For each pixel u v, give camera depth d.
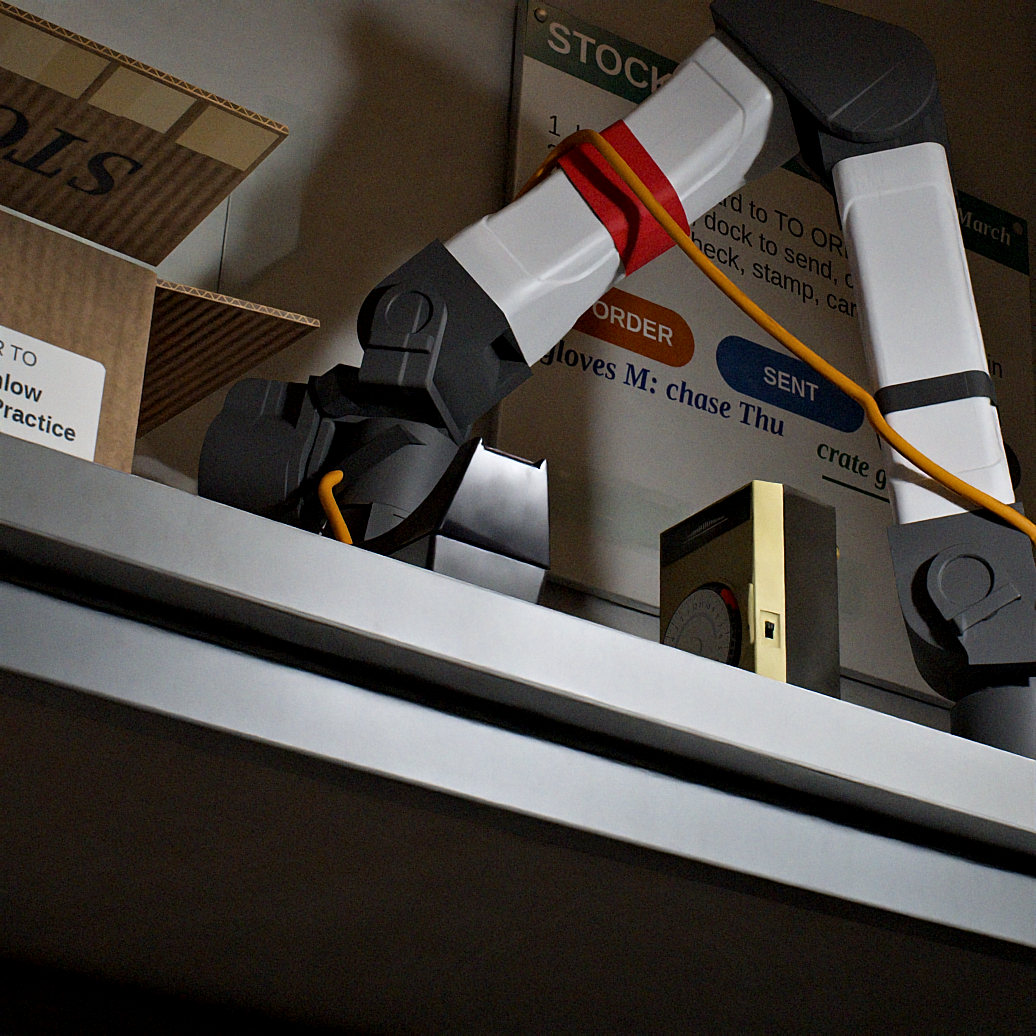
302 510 1.326
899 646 1.764
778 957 1.215
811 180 1.886
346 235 1.643
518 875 1.124
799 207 1.868
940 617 1.206
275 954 1.251
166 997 1.333
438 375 1.332
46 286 1.034
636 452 1.694
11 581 0.858
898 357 1.284
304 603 0.891
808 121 1.410
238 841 1.103
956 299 1.293
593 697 0.946
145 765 1.027
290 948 1.241
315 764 0.905
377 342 1.323
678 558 1.099
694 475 1.715
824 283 1.853
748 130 1.366
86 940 1.249
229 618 0.893
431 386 1.319
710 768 0.998
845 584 1.756
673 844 0.972
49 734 1.002
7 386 1.006
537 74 1.769
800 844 1.007
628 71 1.820
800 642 1.047
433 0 1.760
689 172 1.363
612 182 1.364
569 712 0.954
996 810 1.040
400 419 1.320
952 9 2.076
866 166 1.328
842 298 1.858
